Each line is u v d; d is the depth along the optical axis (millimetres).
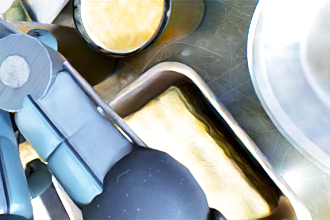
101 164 70
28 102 77
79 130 74
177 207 60
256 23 240
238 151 271
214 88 297
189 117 273
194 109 277
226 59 290
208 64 300
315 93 246
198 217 61
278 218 253
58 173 74
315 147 220
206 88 258
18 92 80
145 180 64
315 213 250
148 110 298
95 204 66
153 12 228
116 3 248
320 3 244
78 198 70
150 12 229
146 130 301
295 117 232
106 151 71
